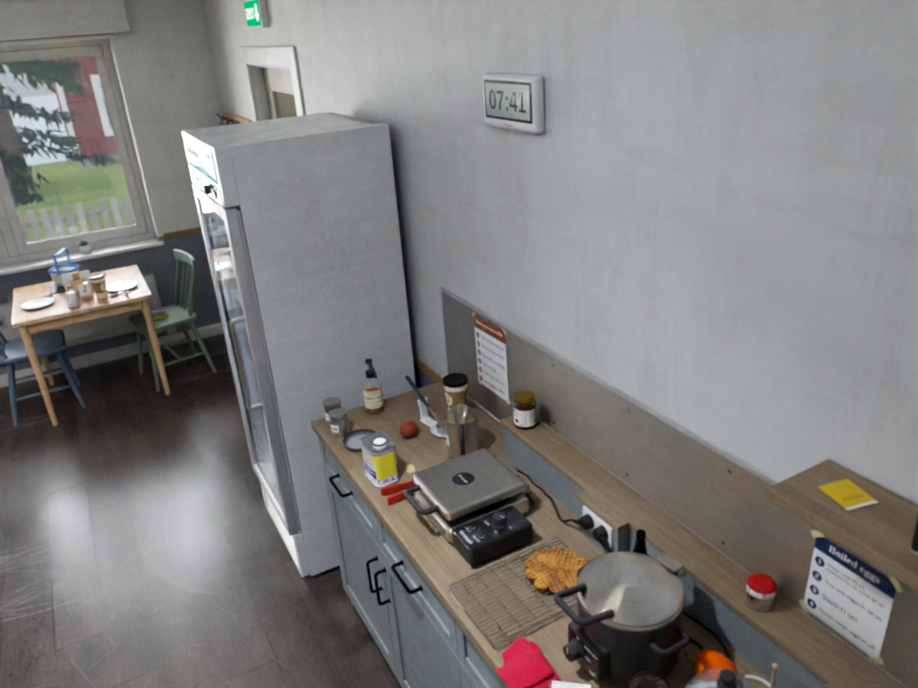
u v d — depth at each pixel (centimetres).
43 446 452.5
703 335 164.5
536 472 228.6
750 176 142.5
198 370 539.3
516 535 199.0
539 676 160.4
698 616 174.4
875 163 120.0
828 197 129.0
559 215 201.7
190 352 570.9
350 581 294.4
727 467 167.7
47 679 286.0
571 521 211.5
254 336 276.3
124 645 299.3
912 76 111.6
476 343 266.1
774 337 147.1
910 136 114.1
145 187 542.7
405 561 218.0
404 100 269.7
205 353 525.2
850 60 119.4
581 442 220.2
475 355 269.7
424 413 269.0
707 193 153.1
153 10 506.3
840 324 133.2
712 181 151.1
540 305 222.1
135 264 553.5
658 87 157.8
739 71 138.7
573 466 213.9
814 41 124.0
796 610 158.6
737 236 149.0
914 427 125.5
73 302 458.7
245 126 297.3
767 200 140.4
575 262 200.6
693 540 181.3
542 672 160.8
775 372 149.1
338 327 291.8
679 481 184.1
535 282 221.3
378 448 229.4
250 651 292.0
